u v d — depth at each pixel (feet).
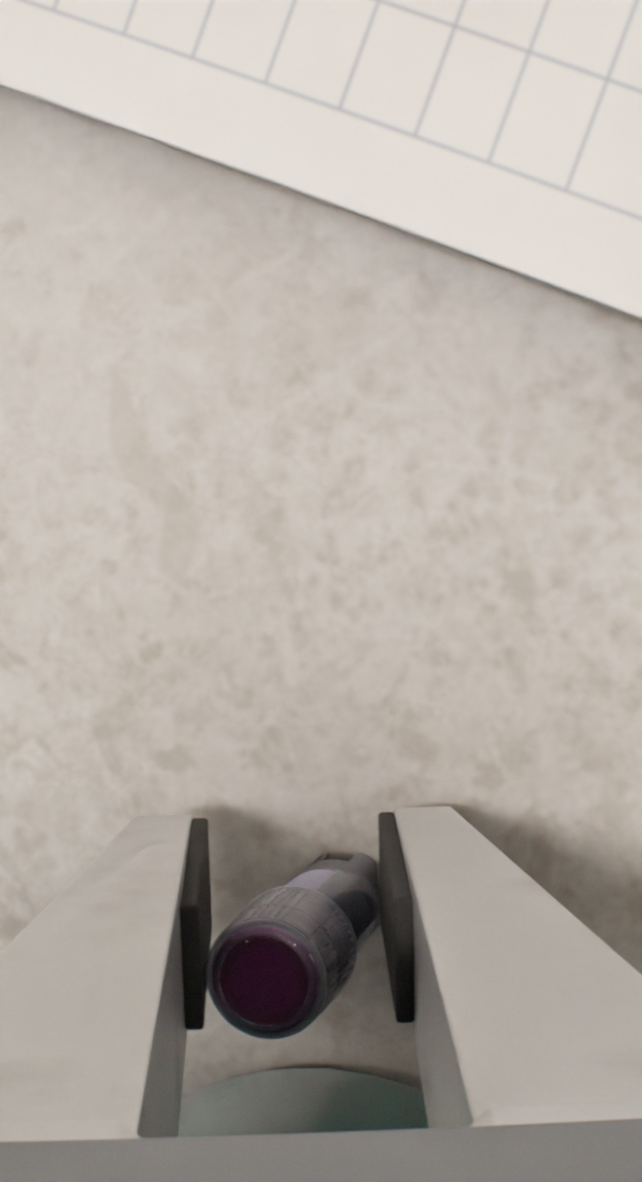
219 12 0.750
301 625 0.806
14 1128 0.433
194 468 0.810
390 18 0.735
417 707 0.798
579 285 0.729
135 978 0.574
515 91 0.727
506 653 0.788
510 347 0.776
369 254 0.785
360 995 0.815
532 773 0.790
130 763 0.828
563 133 0.725
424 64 0.734
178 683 0.820
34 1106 0.477
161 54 0.757
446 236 0.738
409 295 0.783
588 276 0.728
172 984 0.619
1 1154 0.372
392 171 0.741
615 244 0.724
